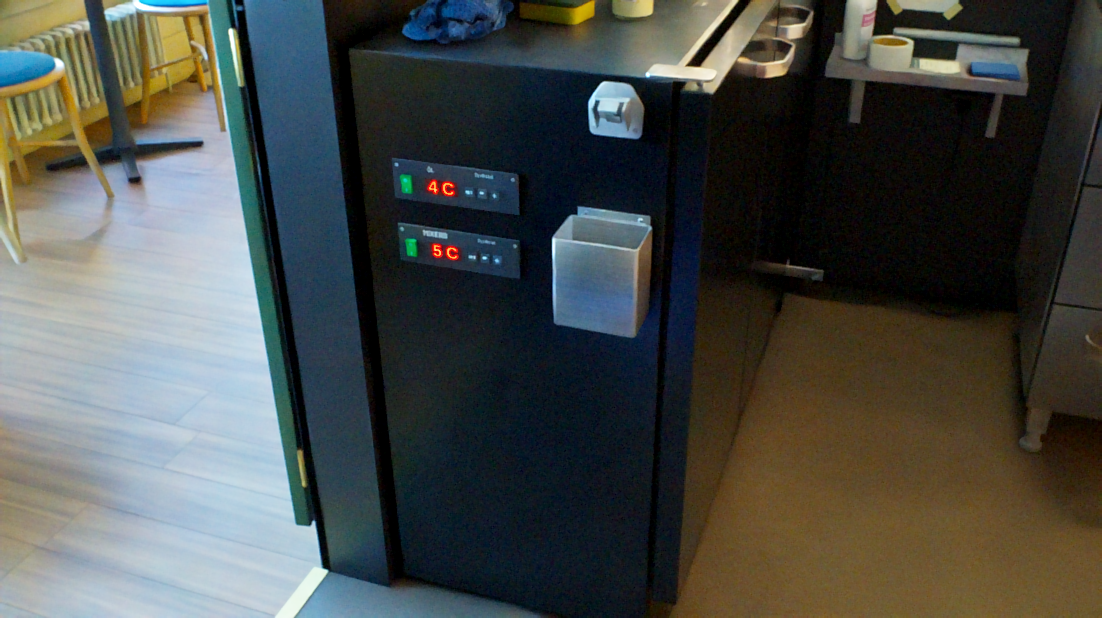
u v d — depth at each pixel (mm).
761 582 1892
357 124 1466
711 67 1369
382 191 1506
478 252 1493
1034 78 2434
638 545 1663
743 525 2025
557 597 1783
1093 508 2054
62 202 3408
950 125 2551
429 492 1767
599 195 1389
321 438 1764
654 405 1522
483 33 1422
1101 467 2165
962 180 2604
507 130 1390
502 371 1588
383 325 1625
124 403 2403
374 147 1474
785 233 2445
